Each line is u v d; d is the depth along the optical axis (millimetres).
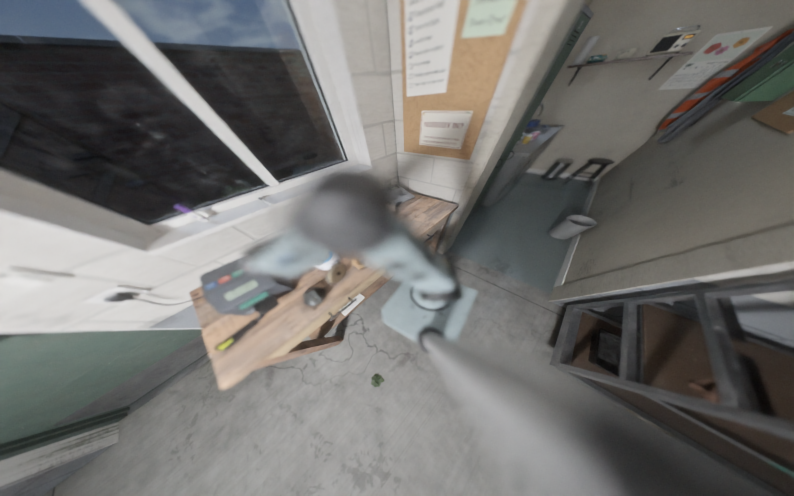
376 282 1254
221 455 845
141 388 991
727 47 1450
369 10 532
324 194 102
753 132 897
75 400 785
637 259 913
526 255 1652
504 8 425
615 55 1766
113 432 923
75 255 429
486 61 513
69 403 776
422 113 737
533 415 60
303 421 913
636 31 1615
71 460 783
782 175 647
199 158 2519
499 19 442
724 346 484
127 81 1808
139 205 2411
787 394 538
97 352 729
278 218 754
